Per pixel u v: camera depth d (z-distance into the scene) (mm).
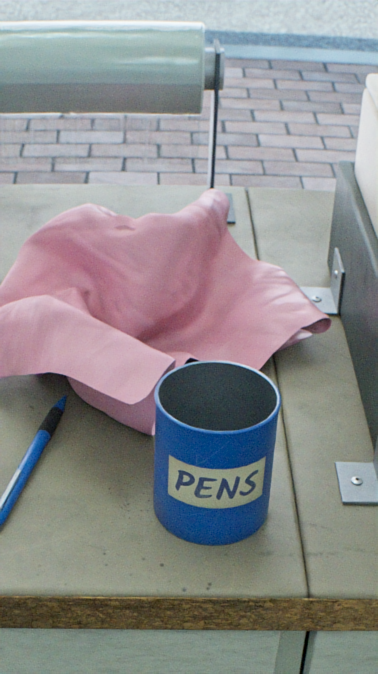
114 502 723
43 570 678
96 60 885
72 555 688
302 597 672
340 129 3489
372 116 780
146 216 767
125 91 901
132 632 715
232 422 715
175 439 652
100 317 808
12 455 755
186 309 834
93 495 727
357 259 811
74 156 3274
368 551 697
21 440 767
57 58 883
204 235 823
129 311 785
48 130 3420
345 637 721
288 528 710
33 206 1019
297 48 4074
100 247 767
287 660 762
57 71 888
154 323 810
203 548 695
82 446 763
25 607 673
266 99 3660
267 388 678
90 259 782
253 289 863
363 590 673
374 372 758
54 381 817
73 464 749
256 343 828
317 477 746
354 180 853
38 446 748
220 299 872
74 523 708
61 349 712
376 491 733
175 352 794
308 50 4062
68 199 1030
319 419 791
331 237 921
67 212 786
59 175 3172
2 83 892
